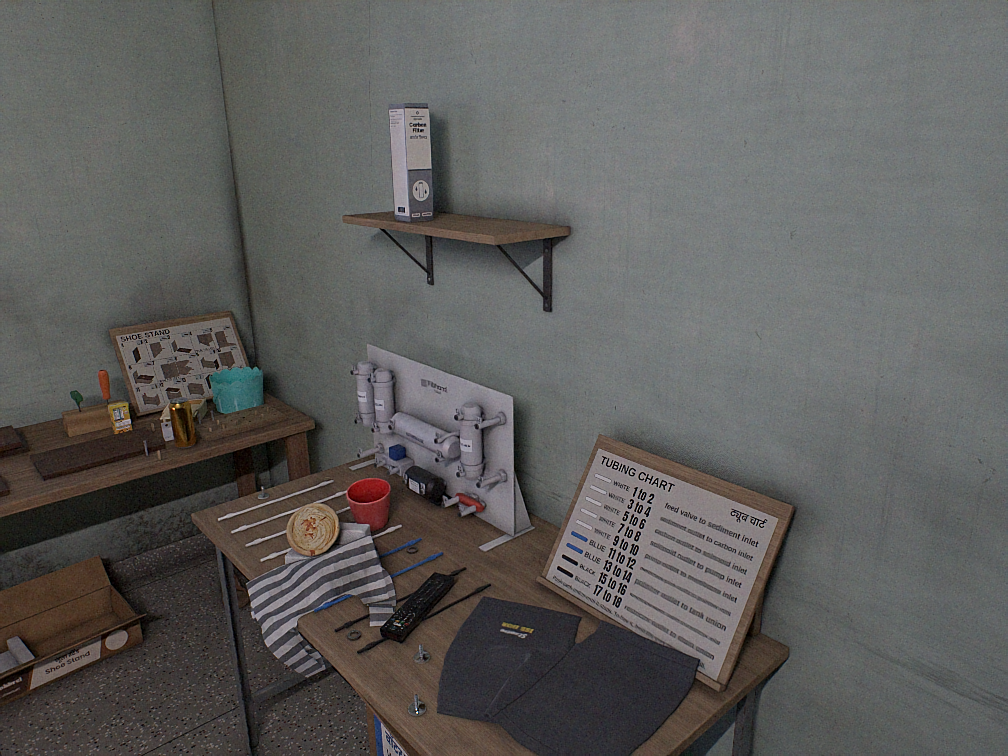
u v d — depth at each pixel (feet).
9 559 8.759
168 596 9.399
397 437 6.817
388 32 6.372
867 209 3.703
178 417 7.679
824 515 4.242
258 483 10.703
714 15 4.097
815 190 3.880
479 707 4.059
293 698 7.656
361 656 4.493
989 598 3.663
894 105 3.511
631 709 4.030
